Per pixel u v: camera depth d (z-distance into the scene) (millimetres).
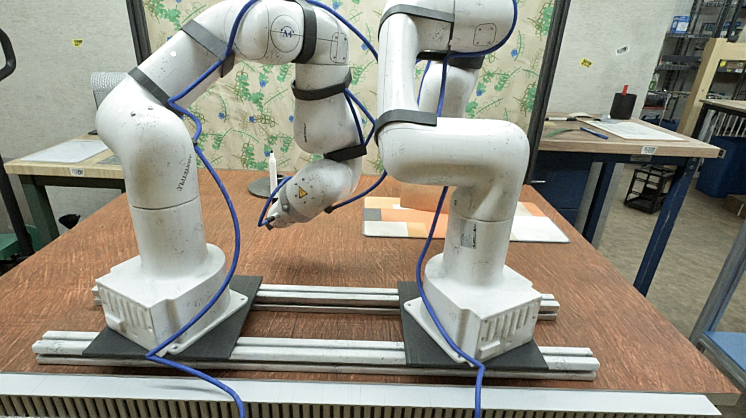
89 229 848
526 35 1065
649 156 1393
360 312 632
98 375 509
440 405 490
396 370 522
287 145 1188
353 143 666
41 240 1489
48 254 754
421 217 960
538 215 999
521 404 496
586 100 1829
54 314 605
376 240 856
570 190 1447
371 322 618
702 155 1343
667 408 500
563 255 831
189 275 514
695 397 517
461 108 658
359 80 1112
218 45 540
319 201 639
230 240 830
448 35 520
